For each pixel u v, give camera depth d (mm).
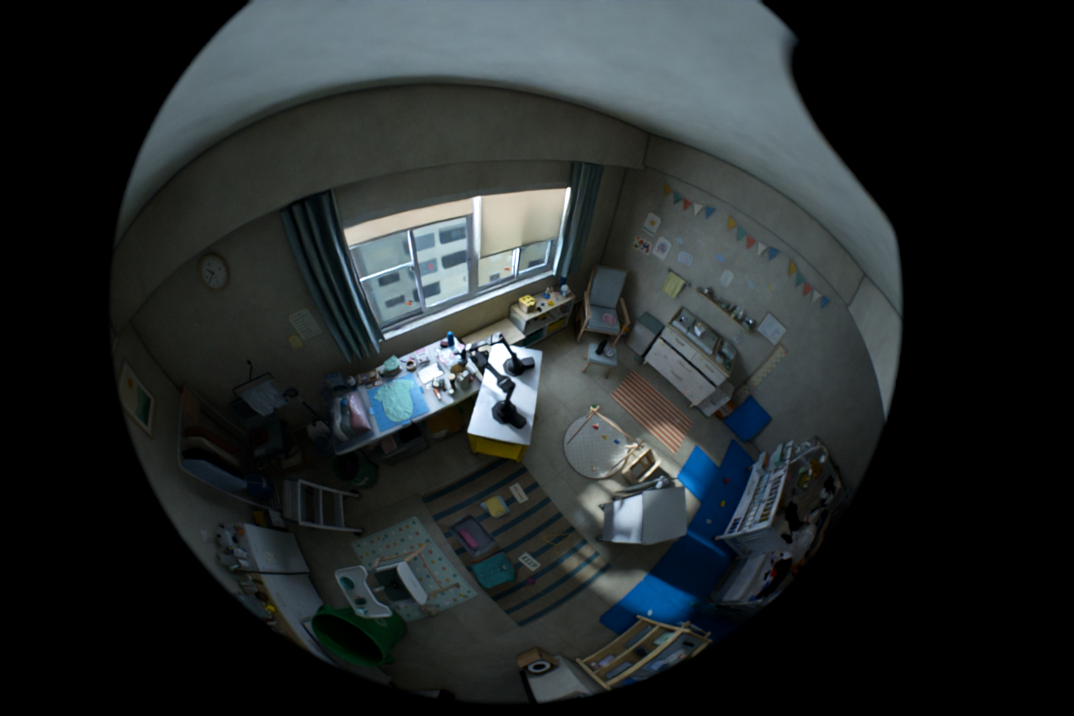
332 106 735
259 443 1348
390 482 1907
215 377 1065
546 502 1897
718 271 2254
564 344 3512
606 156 2080
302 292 1459
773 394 1733
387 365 2075
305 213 1153
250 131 498
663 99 636
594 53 399
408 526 1583
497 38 380
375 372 2094
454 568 1309
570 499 1916
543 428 2542
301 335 1617
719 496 1580
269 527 870
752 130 398
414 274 2170
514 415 1778
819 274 996
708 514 1447
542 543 1558
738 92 230
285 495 998
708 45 132
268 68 160
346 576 674
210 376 1014
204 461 513
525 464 2218
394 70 588
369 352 2206
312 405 2053
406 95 927
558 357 3328
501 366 2186
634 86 610
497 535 1621
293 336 1566
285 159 743
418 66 594
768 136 339
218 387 1110
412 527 1583
